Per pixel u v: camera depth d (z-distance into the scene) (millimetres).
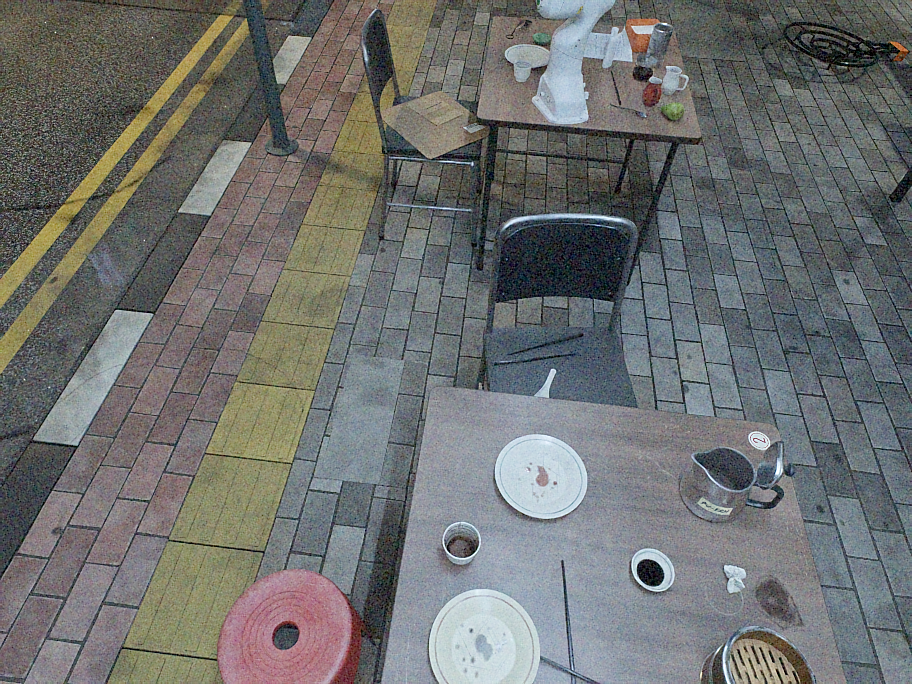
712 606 1070
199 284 2555
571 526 1153
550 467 1225
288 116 3396
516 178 3104
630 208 2984
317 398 2215
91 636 1694
